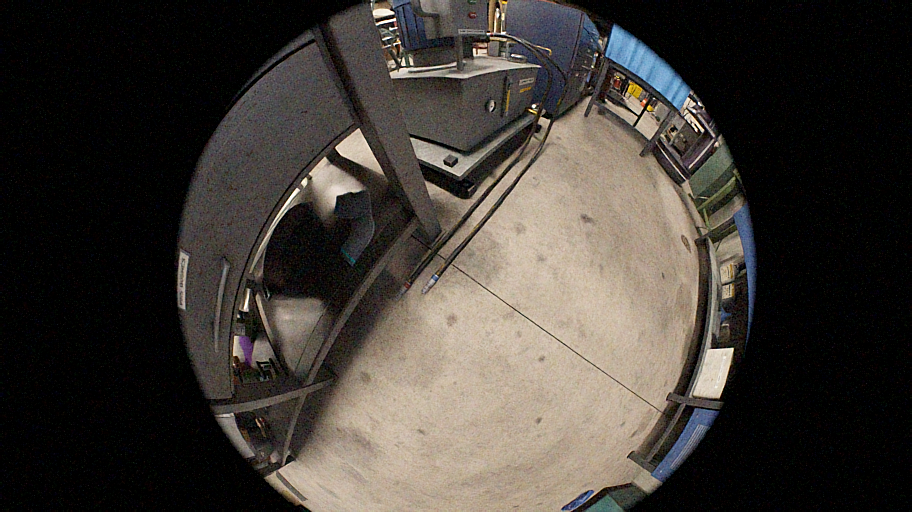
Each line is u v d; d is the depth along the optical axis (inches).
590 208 26.85
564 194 27.62
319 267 17.21
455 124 18.35
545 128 33.47
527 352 21.61
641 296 22.30
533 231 25.86
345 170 21.25
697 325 17.94
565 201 27.22
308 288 16.60
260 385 7.11
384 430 18.64
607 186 28.39
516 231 25.93
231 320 4.05
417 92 15.00
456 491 14.33
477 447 17.83
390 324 23.14
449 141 22.12
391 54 50.63
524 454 16.86
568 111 37.70
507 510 10.98
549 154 30.49
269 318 15.64
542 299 23.30
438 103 15.88
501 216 26.63
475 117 17.78
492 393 20.34
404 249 25.82
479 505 12.38
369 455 16.68
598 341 21.19
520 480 14.74
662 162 31.08
